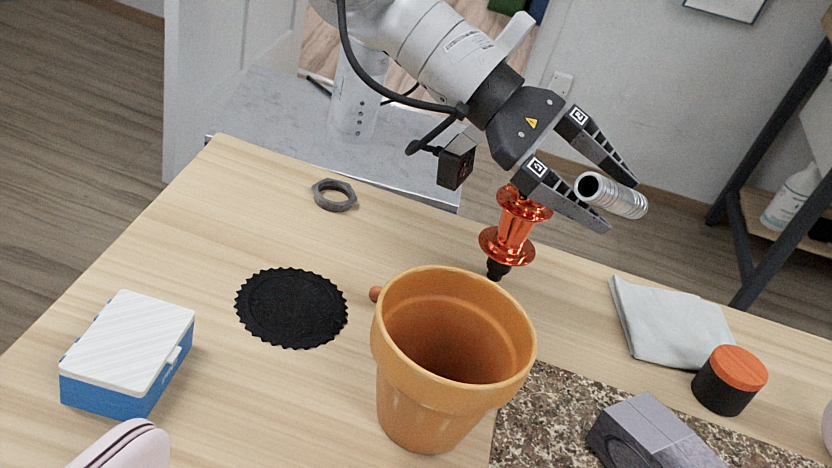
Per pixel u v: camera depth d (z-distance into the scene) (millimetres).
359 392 718
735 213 2654
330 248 868
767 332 940
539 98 714
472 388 580
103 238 2090
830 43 2418
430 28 676
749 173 2727
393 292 660
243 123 1375
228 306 763
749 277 2339
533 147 689
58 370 663
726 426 801
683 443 684
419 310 697
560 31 2661
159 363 636
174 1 1960
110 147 2401
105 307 676
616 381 812
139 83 2717
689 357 855
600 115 2801
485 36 689
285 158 984
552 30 2651
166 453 548
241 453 640
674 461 666
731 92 2651
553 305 884
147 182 2314
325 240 876
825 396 875
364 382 728
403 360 586
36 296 1889
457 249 922
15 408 629
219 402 674
